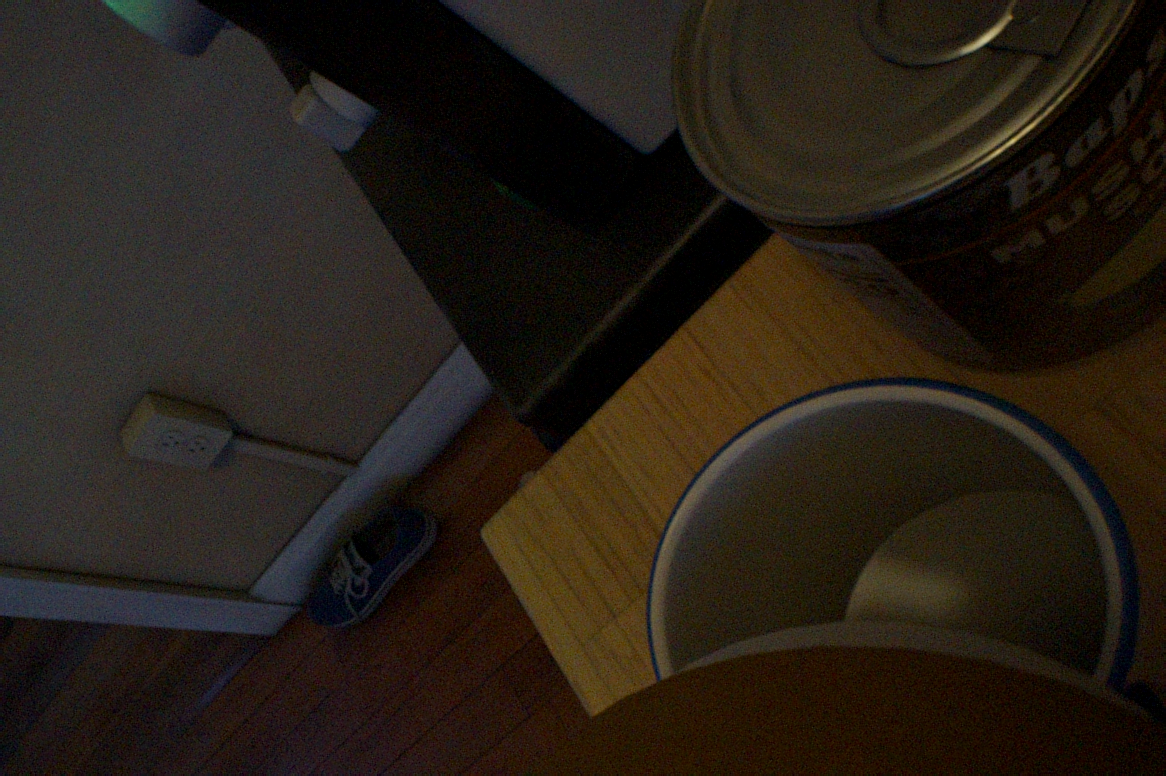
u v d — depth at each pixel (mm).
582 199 331
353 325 1275
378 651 1598
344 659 1649
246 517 1502
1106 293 206
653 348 377
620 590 319
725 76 190
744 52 187
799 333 286
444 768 1491
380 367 1358
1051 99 149
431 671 1521
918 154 165
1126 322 221
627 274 348
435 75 272
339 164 1076
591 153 316
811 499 223
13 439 1199
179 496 1402
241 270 1137
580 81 291
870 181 170
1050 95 153
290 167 1056
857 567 260
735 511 210
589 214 338
